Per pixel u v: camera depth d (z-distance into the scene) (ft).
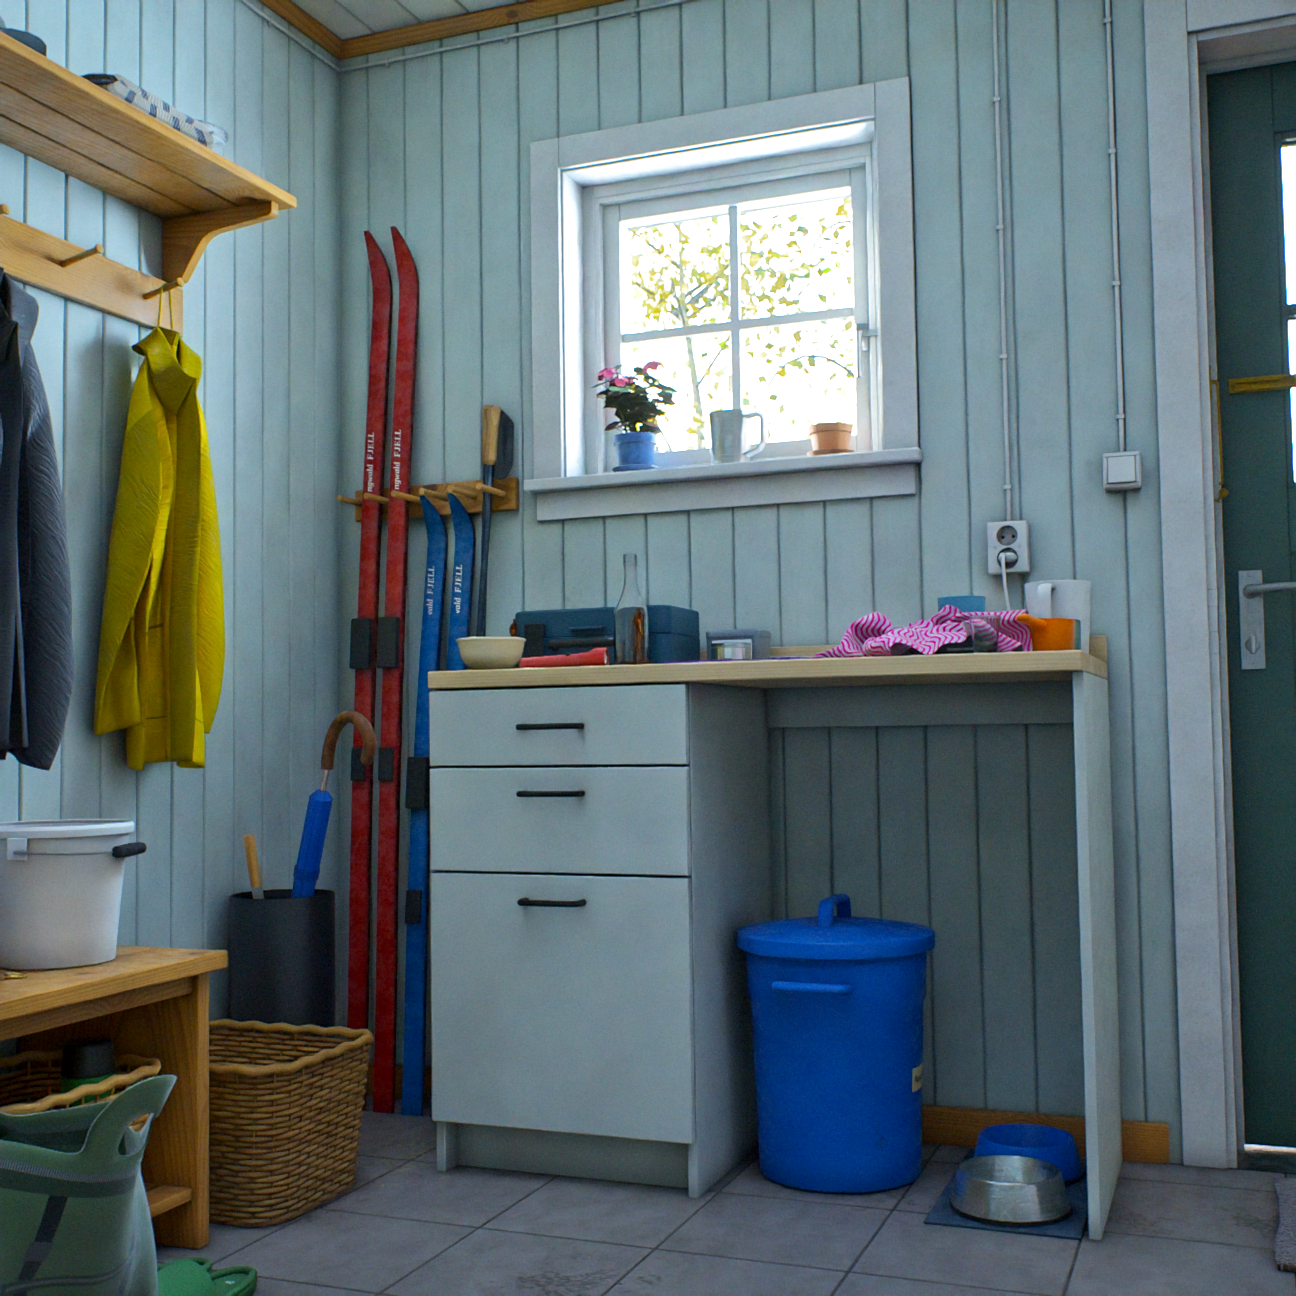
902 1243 7.516
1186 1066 8.795
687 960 8.310
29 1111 6.656
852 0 9.884
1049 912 9.157
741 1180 8.618
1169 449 8.988
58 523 7.887
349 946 10.496
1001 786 9.297
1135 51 9.205
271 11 10.554
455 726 8.909
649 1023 8.374
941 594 9.488
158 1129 7.690
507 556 10.628
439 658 10.653
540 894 8.656
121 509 8.665
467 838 8.846
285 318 10.586
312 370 10.877
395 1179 8.729
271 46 10.540
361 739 10.609
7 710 7.434
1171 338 9.013
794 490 9.834
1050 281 9.329
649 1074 8.360
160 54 9.426
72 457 8.589
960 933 9.347
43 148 8.234
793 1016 8.429
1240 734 9.215
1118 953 9.000
